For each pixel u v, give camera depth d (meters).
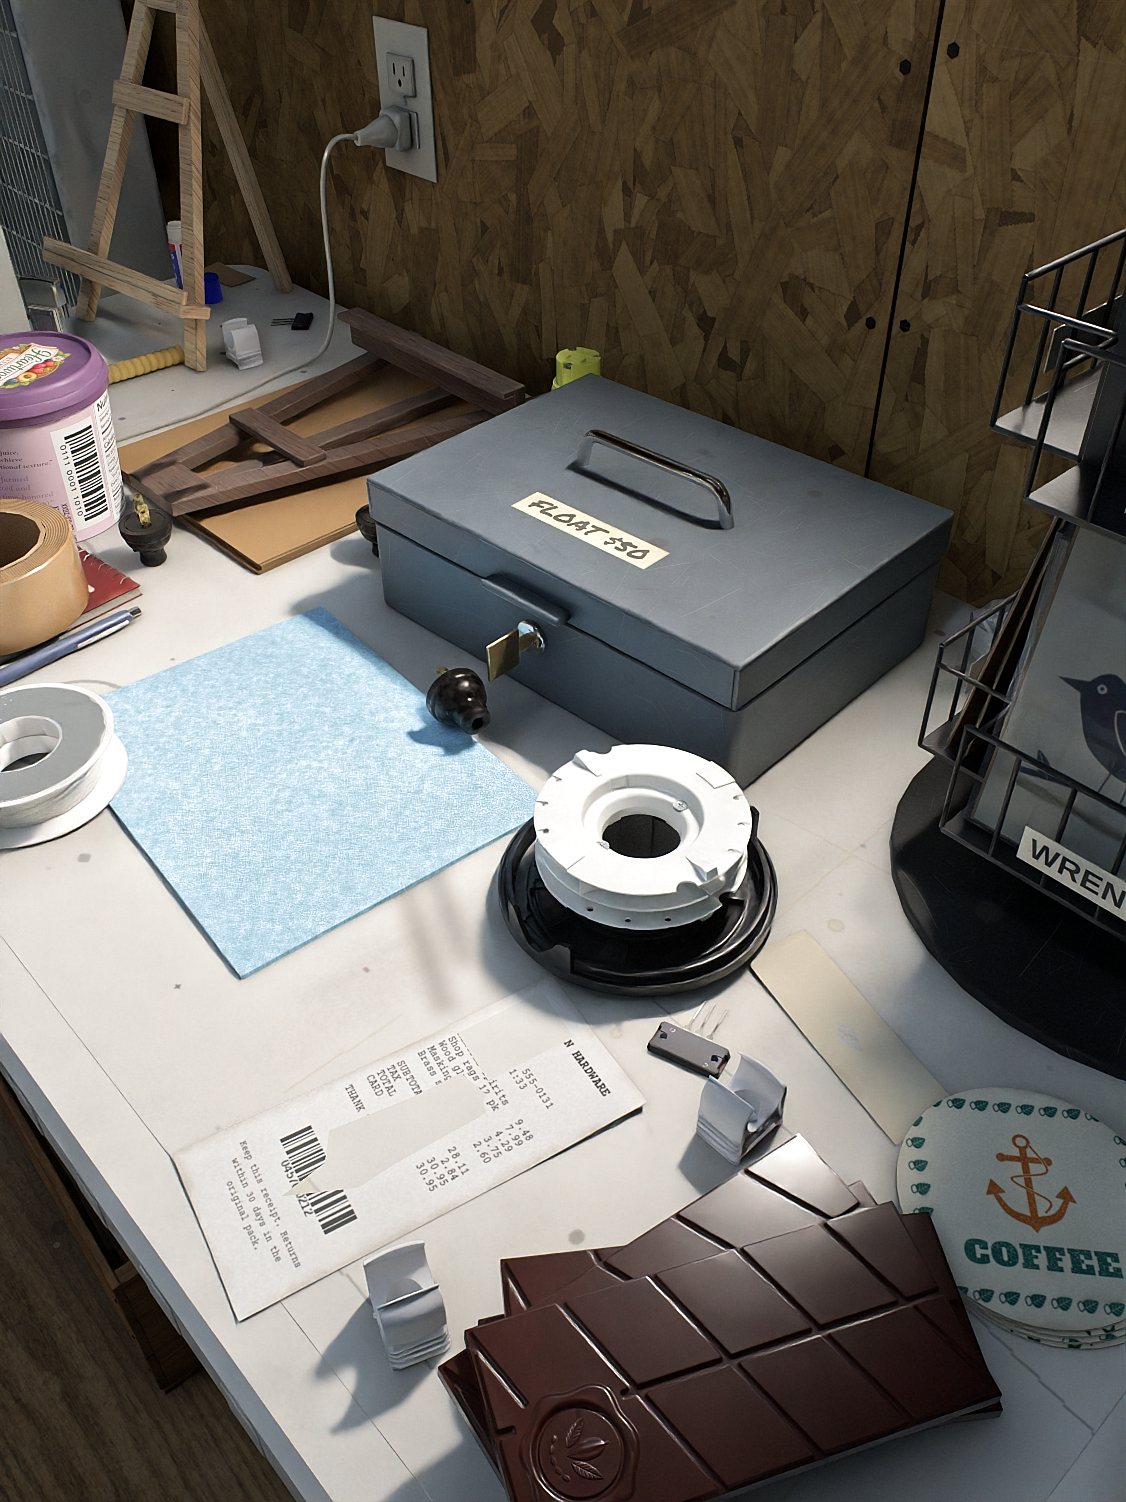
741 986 0.578
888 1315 0.424
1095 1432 0.431
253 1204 0.499
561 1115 0.526
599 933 0.591
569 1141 0.516
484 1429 0.401
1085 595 0.492
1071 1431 0.431
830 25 0.731
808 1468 0.393
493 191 1.011
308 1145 0.518
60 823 0.660
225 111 1.100
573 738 0.713
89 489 0.865
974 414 0.775
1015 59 0.662
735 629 0.634
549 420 0.812
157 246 1.329
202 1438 1.133
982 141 0.695
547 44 0.899
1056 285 0.483
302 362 1.096
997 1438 0.429
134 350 1.131
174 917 0.615
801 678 0.667
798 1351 0.414
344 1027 0.563
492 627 0.741
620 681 0.681
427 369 0.996
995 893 0.605
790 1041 0.554
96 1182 0.511
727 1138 0.504
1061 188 0.674
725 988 0.577
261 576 0.846
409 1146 0.518
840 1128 0.521
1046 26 0.643
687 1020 0.564
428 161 1.050
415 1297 0.437
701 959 0.567
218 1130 0.525
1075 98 0.649
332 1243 0.486
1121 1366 0.447
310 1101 0.534
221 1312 0.467
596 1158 0.512
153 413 1.034
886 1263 0.438
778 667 0.641
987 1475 0.421
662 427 0.803
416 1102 0.533
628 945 0.588
